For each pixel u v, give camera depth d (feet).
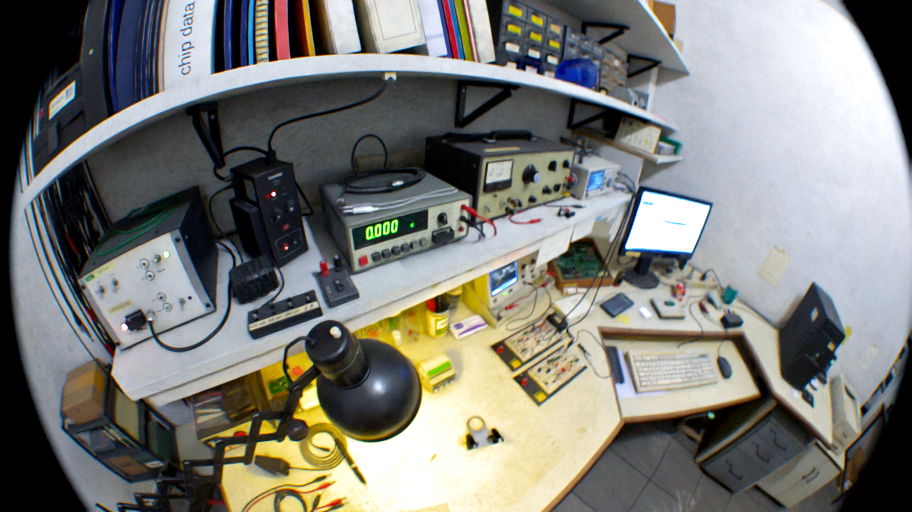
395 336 2.535
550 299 3.293
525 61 1.916
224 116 1.241
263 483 1.262
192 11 0.330
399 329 2.791
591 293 3.504
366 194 1.473
